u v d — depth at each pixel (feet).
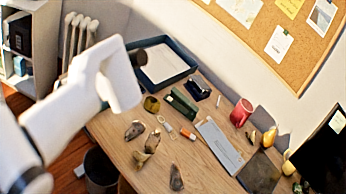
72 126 0.867
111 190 3.559
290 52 2.573
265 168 2.687
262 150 2.916
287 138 3.021
